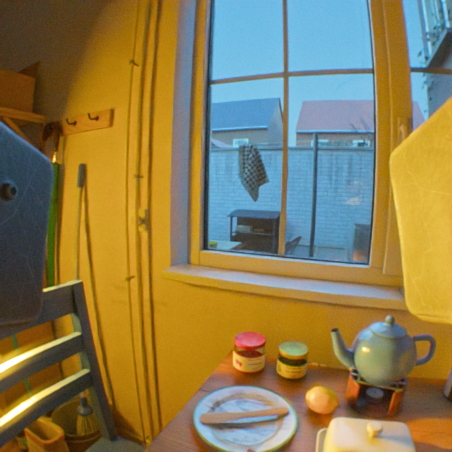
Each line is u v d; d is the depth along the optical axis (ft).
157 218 3.205
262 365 2.168
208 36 3.034
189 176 3.208
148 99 3.111
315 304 2.646
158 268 3.268
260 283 2.656
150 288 3.343
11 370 1.640
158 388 3.493
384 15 2.214
